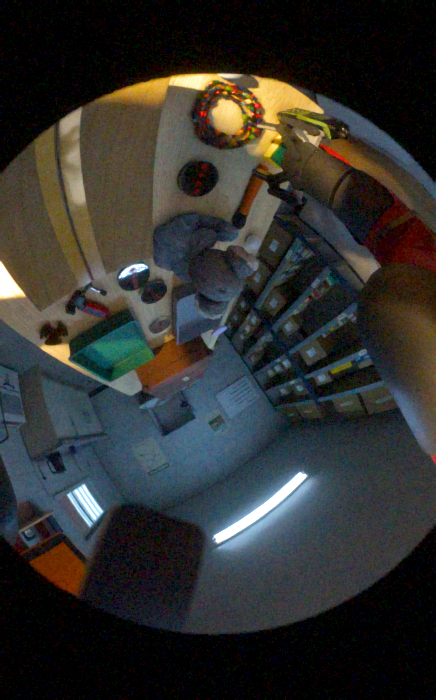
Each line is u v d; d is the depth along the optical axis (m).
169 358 0.726
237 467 2.630
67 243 0.133
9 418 0.633
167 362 0.719
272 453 2.474
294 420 2.717
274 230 1.387
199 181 0.196
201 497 2.196
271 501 1.313
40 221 0.080
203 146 0.134
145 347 0.669
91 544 0.677
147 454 2.452
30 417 0.977
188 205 0.248
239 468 2.626
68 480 1.185
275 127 0.070
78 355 0.398
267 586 0.322
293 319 1.878
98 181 0.092
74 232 0.131
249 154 0.169
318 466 1.435
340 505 0.743
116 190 0.117
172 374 0.706
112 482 2.097
